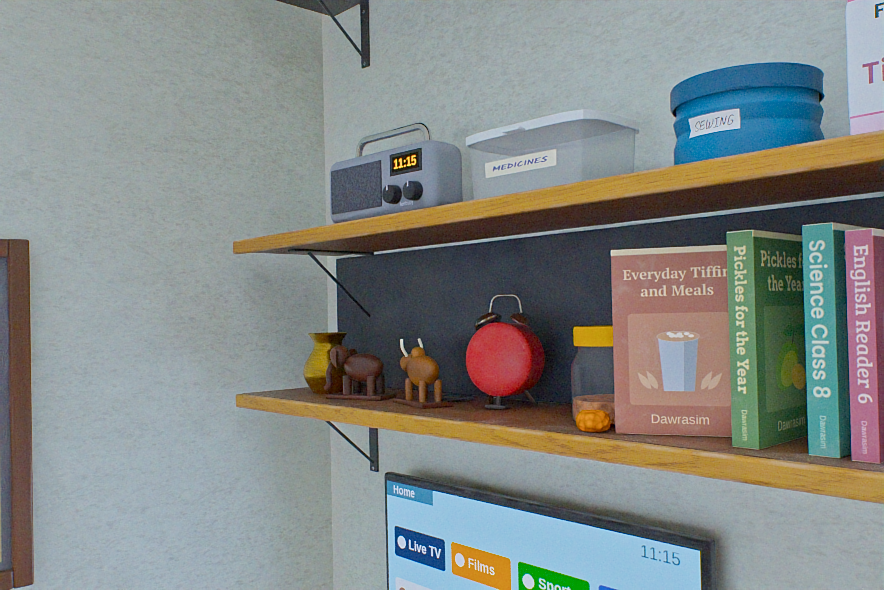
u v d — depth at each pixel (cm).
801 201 85.5
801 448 71.0
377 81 140.1
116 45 126.0
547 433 83.5
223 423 136.8
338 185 122.8
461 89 124.3
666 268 79.9
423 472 131.6
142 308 127.7
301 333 147.9
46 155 118.5
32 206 117.0
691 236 94.3
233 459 137.8
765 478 66.0
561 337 108.9
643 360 80.6
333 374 128.6
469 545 114.7
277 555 143.2
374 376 119.4
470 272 122.0
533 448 84.8
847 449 67.0
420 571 122.8
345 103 147.3
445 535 118.5
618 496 103.1
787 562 86.8
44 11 118.8
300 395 128.8
